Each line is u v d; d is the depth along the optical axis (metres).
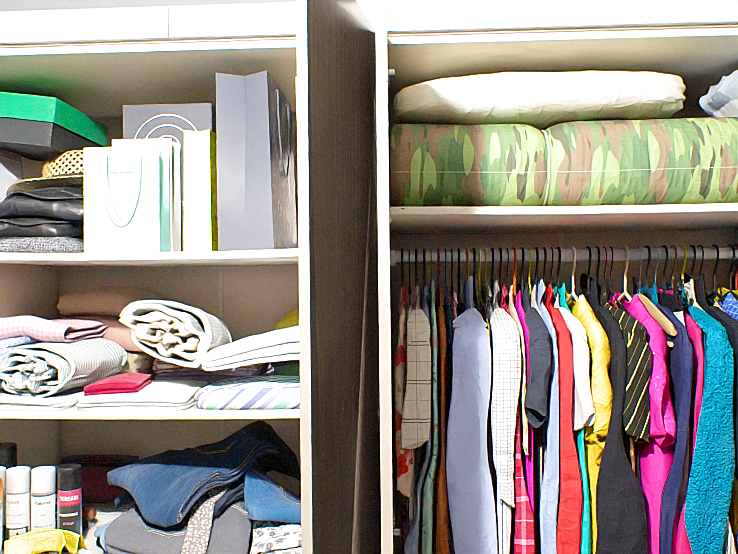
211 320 1.563
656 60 1.524
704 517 1.394
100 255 1.440
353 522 1.157
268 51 1.438
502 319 1.482
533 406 1.397
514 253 1.635
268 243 1.447
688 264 1.898
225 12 1.399
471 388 1.409
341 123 1.115
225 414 1.428
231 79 1.472
